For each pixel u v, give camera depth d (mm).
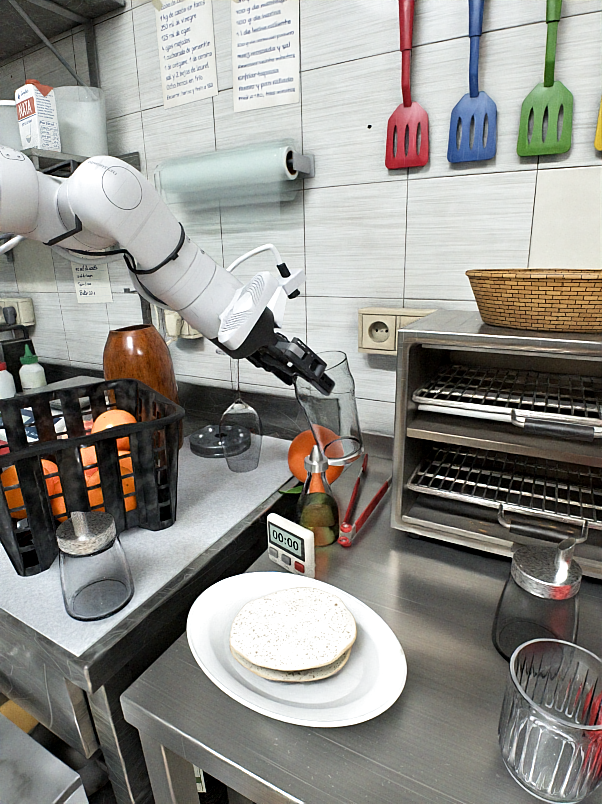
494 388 619
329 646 422
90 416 1032
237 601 520
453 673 437
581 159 656
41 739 942
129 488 648
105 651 474
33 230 395
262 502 759
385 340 852
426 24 699
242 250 979
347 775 350
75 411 784
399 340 562
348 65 772
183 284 463
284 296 562
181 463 902
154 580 574
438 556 611
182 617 621
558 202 685
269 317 533
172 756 450
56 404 1013
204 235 1015
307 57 801
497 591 543
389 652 437
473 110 694
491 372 707
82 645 475
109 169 385
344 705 389
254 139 894
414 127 741
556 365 666
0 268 1424
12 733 574
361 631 471
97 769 877
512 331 527
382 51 741
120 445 766
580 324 500
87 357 1332
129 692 425
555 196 685
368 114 781
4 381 1154
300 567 564
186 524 695
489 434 566
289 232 915
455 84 705
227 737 382
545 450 519
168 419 618
